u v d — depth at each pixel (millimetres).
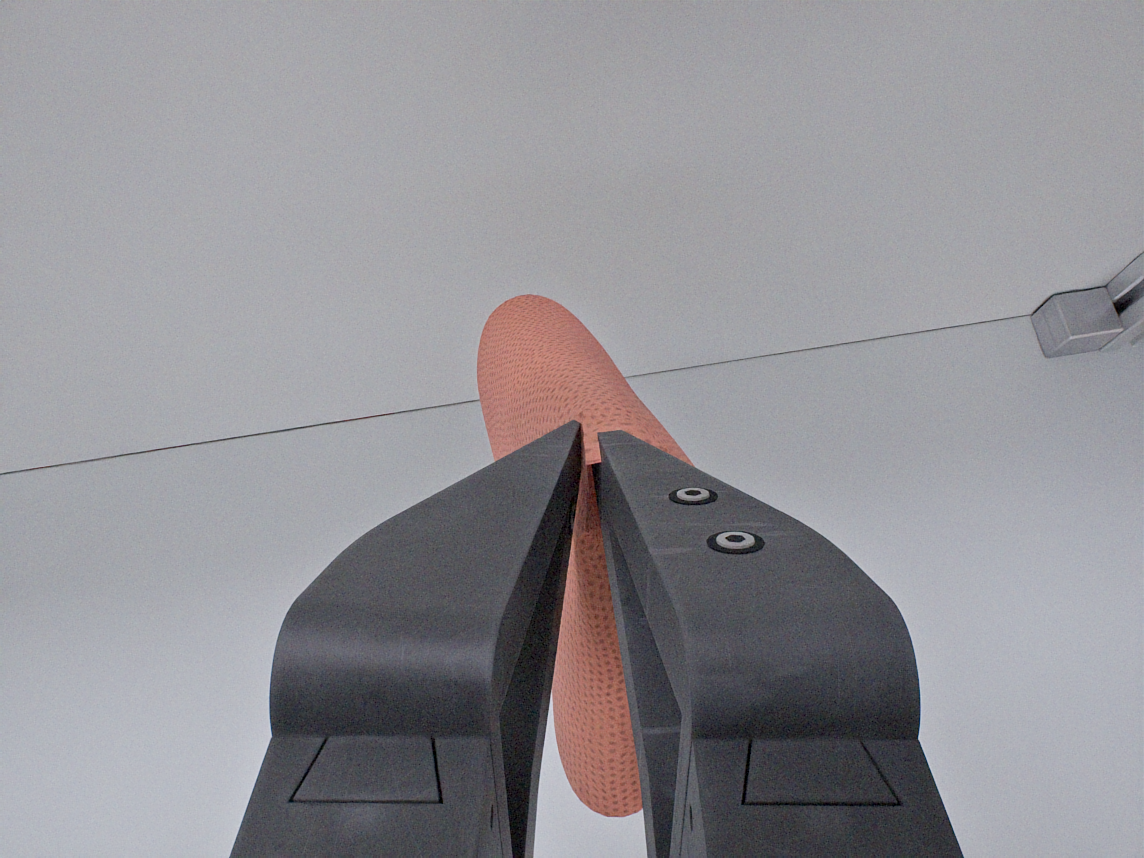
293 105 335
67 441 608
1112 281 601
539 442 129
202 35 297
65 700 586
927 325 633
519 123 363
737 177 422
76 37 291
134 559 617
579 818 541
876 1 327
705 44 335
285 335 508
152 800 560
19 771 571
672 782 101
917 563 584
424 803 68
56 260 407
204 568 612
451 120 355
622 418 138
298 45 307
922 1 330
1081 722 543
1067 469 600
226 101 328
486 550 88
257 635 593
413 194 398
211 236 406
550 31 318
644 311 545
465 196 405
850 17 333
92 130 332
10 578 618
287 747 72
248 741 569
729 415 628
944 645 564
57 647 599
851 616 72
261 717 574
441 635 72
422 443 635
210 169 362
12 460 626
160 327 479
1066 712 546
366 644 72
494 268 470
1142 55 379
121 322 468
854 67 360
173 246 410
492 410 223
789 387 633
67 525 629
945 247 522
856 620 72
